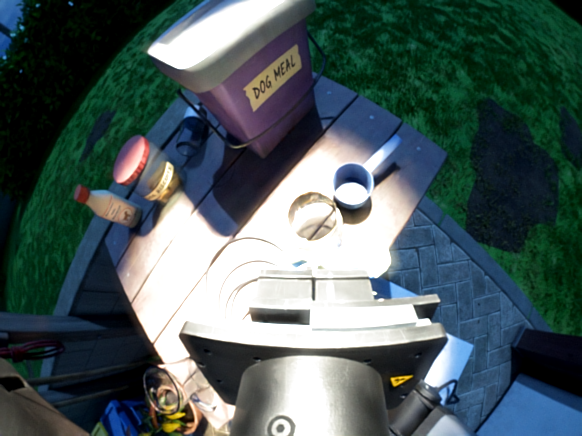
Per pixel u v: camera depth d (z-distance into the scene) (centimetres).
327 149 41.9
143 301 42.3
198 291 40.1
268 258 39.0
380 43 141.2
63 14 152.0
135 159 33.9
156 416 68.0
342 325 7.1
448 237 99.7
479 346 81.2
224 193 44.1
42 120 242.7
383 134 40.4
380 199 37.5
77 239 162.0
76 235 161.2
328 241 29.3
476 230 97.1
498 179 99.6
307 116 44.9
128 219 44.7
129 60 244.3
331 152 41.6
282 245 39.0
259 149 40.4
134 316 78.9
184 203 45.8
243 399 6.2
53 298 154.2
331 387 5.7
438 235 100.8
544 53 108.3
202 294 39.8
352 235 37.1
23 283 197.8
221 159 46.5
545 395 40.4
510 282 84.4
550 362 46.1
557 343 44.7
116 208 40.3
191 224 44.1
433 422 15.8
